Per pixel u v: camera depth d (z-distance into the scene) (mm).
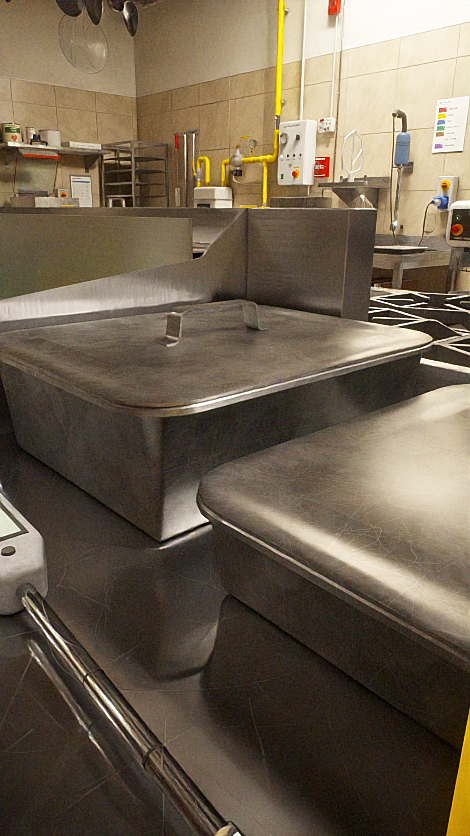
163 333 520
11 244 1027
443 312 1312
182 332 525
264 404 403
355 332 533
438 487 314
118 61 5691
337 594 238
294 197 4430
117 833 207
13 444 549
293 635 297
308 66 4328
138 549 381
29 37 5113
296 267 669
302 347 472
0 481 474
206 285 695
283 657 290
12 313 550
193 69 5222
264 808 217
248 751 239
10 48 5036
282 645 298
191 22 5115
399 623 217
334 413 464
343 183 4007
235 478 325
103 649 294
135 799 219
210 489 309
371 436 391
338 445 376
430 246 3907
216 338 502
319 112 4344
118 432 374
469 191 3663
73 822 211
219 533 316
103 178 5795
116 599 332
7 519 358
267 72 4617
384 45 3864
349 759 236
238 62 4823
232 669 282
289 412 425
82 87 5525
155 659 288
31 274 994
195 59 5177
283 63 4485
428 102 3731
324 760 236
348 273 626
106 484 414
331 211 617
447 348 946
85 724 251
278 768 232
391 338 522
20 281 1033
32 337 510
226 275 712
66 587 342
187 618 317
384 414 426
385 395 507
